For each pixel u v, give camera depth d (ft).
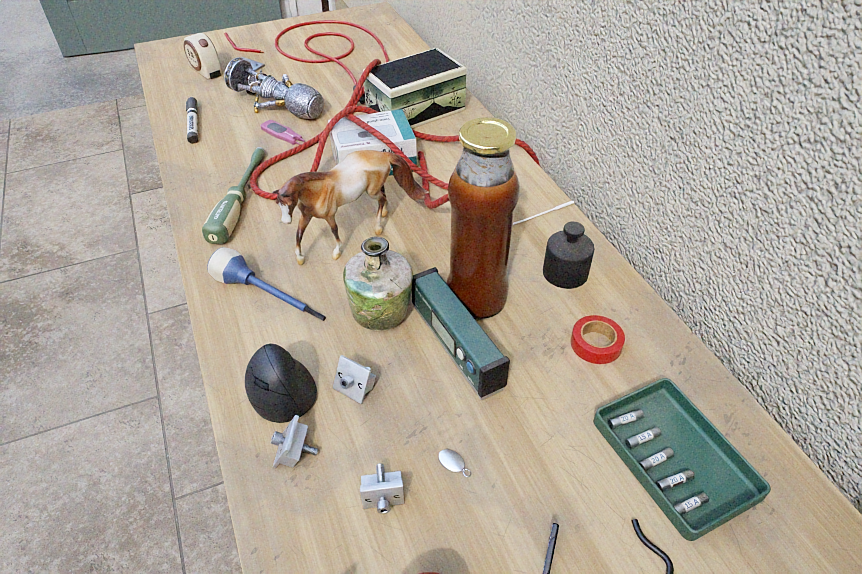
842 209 1.947
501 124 2.147
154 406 5.254
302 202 2.586
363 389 2.301
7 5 10.999
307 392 2.278
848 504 2.051
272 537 1.985
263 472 2.139
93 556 4.399
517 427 2.256
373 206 3.132
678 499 2.055
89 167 7.626
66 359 5.600
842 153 1.896
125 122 8.329
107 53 9.711
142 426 5.122
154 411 5.220
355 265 2.443
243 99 3.862
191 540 4.474
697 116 2.400
